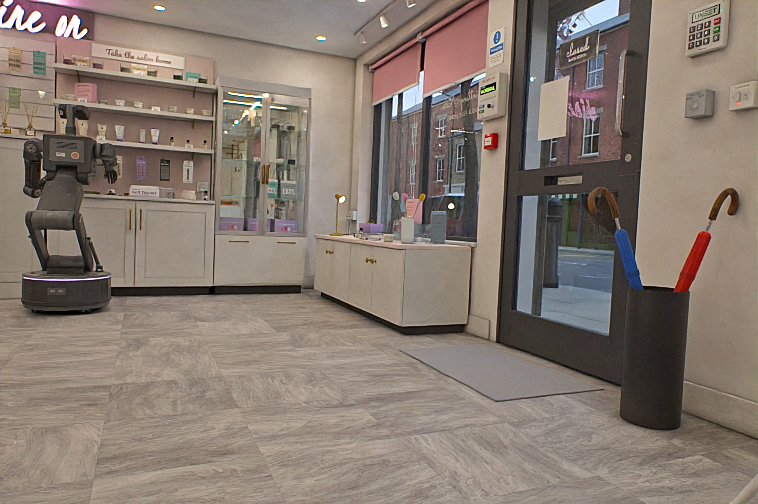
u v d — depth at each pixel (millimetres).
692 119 2076
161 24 4666
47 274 3502
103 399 1938
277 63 5098
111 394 1995
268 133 4714
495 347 3042
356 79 5385
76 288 3448
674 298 1848
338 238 4214
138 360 2472
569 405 2096
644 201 2267
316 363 2554
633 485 1451
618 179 2399
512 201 3083
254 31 4741
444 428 1801
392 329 3459
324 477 1420
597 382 2436
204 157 4847
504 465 1539
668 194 2164
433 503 1311
